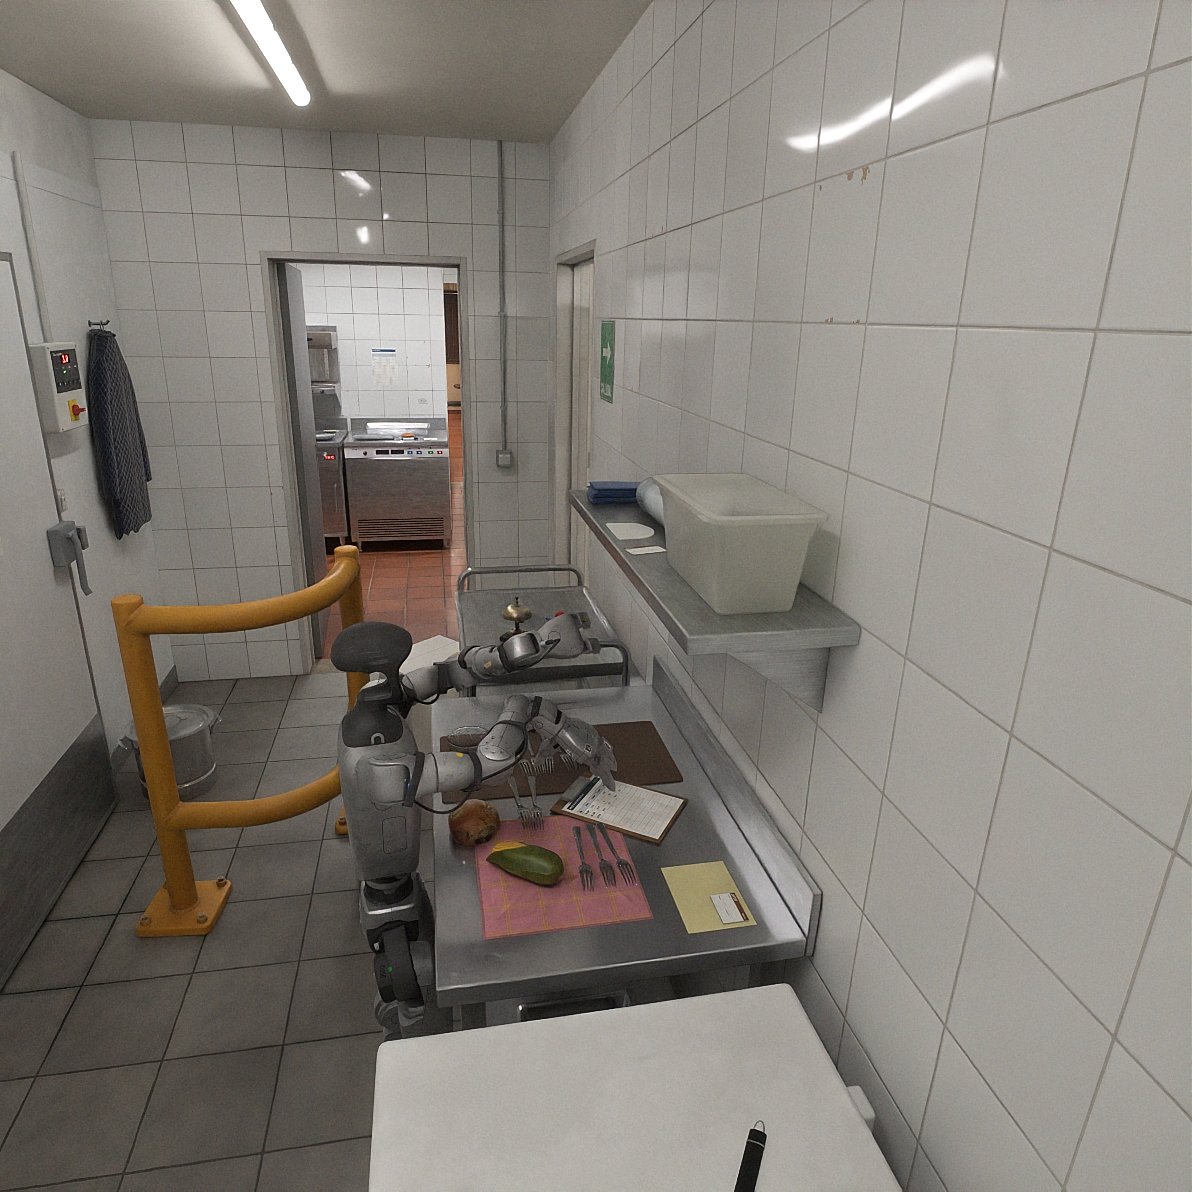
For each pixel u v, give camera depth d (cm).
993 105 82.1
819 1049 112.1
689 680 194.0
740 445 155.2
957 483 91.1
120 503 331.7
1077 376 73.3
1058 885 78.3
